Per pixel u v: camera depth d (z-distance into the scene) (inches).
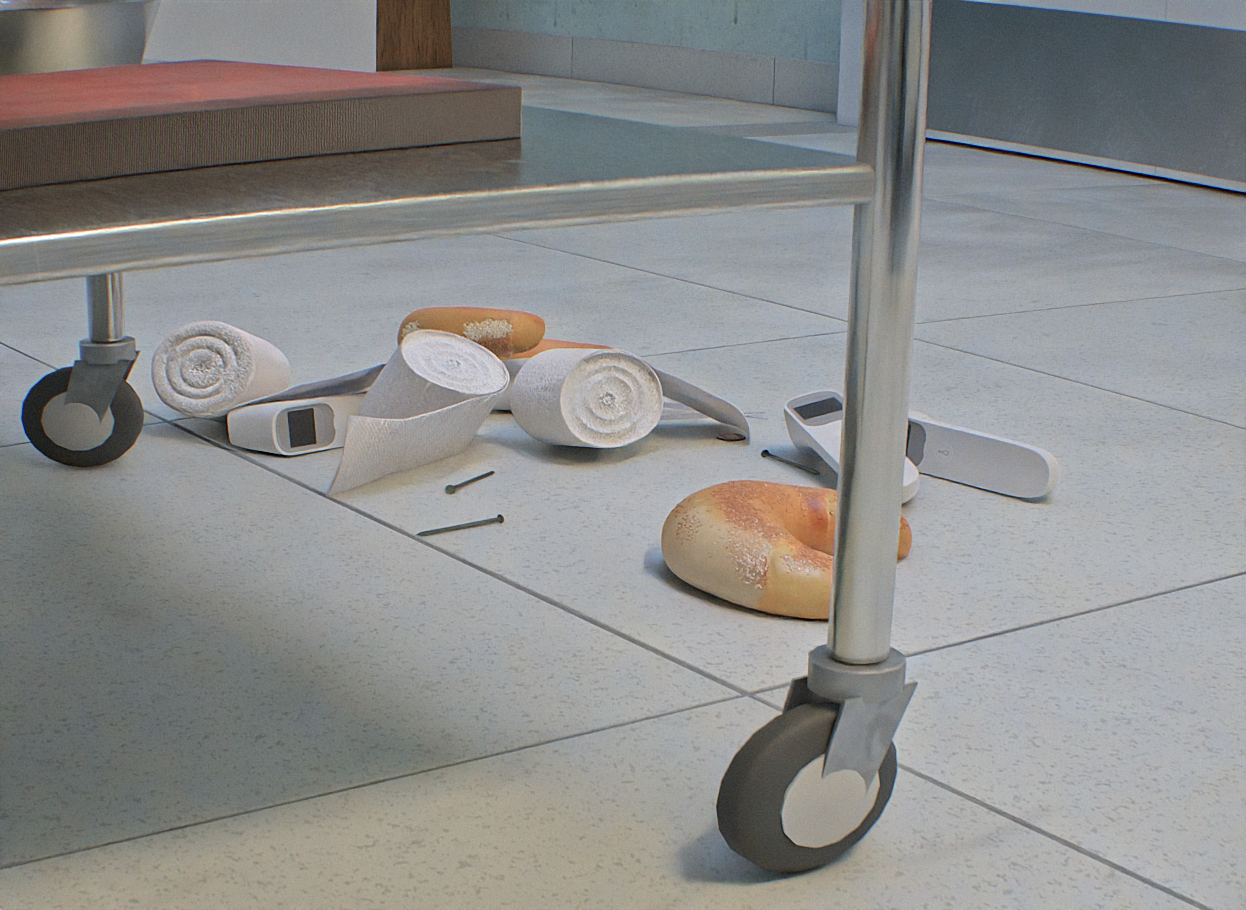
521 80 156.19
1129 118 108.11
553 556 44.33
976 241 85.45
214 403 52.04
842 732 29.30
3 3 37.85
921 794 33.15
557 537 45.58
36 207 22.29
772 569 40.54
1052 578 43.54
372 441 47.84
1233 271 81.16
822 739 29.30
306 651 38.78
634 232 85.24
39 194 23.29
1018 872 30.53
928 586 42.89
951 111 118.68
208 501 47.87
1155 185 106.13
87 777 33.16
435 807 32.42
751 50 140.92
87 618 40.27
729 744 34.97
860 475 28.12
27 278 20.67
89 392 49.25
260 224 21.90
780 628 40.36
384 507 47.53
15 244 20.44
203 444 52.65
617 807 32.55
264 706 36.19
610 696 36.94
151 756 34.03
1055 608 41.74
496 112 27.76
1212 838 31.63
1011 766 34.24
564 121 30.54
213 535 45.42
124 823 31.58
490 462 51.24
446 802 32.60
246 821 31.77
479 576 43.04
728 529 41.53
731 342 64.92
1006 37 113.51
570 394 50.20
